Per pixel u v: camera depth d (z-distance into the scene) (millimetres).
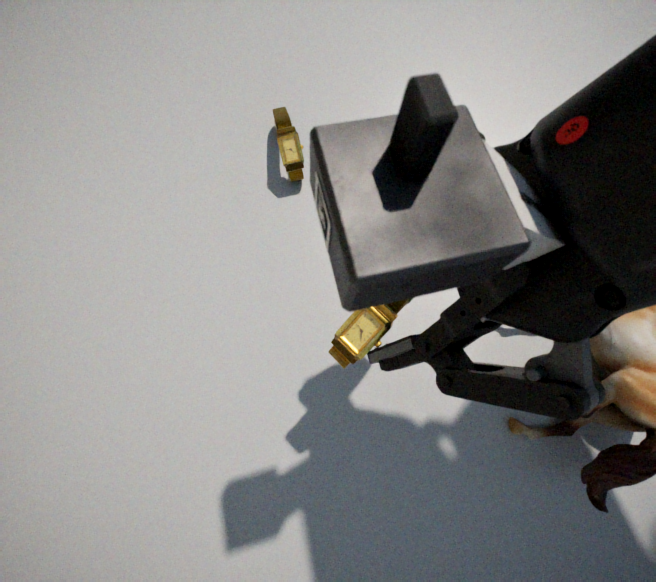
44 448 300
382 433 304
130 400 312
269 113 405
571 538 281
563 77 421
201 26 445
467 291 147
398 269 72
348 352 201
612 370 291
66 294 340
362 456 298
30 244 356
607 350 291
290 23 446
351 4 456
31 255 352
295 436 303
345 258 73
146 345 326
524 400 133
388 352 190
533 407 131
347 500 289
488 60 429
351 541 280
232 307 337
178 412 309
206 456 298
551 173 104
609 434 304
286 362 321
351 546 279
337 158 80
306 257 352
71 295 340
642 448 265
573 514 286
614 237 96
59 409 309
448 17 450
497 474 294
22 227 362
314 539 280
